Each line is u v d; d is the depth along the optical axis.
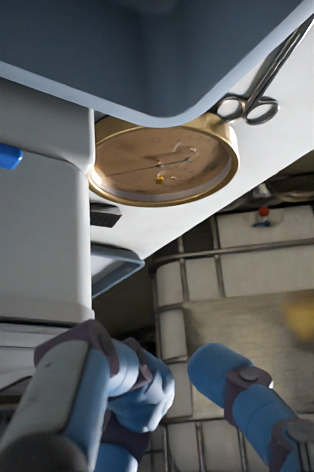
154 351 4.344
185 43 0.296
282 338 1.978
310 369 1.923
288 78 0.381
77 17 0.283
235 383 0.184
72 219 0.262
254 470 1.902
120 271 0.683
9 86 0.271
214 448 1.902
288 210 2.247
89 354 0.137
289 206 2.330
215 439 1.909
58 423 0.106
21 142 0.264
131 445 0.182
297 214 2.214
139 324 4.347
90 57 0.280
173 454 1.979
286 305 2.023
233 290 2.110
